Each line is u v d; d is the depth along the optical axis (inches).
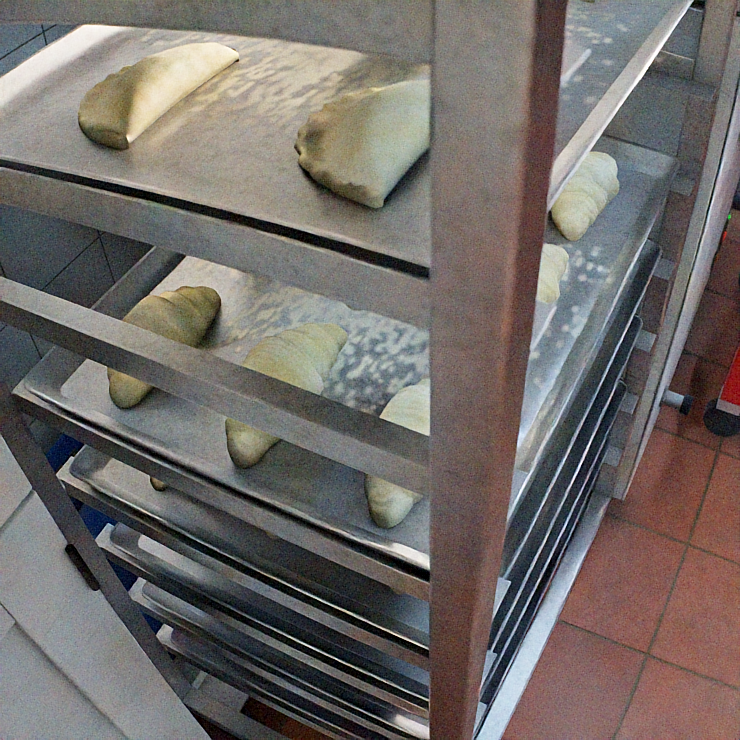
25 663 18.34
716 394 54.75
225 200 12.42
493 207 7.60
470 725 20.59
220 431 19.61
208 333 21.69
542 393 20.38
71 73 16.06
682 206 27.96
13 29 26.56
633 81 13.76
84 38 16.53
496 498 11.62
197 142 13.61
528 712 41.24
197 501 23.09
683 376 55.73
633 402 36.04
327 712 31.14
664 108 27.77
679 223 28.58
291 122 13.94
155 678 24.55
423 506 18.33
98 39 16.84
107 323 16.59
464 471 11.12
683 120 25.34
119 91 13.72
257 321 21.92
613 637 43.83
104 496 23.34
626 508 49.04
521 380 10.26
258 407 14.30
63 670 19.56
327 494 18.51
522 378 10.27
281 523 17.47
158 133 13.91
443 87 6.78
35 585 17.46
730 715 40.74
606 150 27.12
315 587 21.39
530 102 6.58
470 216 7.81
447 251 8.29
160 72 14.04
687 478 50.40
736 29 23.92
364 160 12.07
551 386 20.52
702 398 54.51
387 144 12.11
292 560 21.95
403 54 7.76
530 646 37.51
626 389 35.35
